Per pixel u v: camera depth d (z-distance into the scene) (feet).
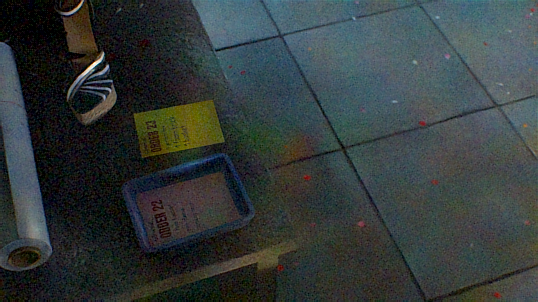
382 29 8.496
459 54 8.232
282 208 3.635
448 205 6.870
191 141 3.912
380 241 6.604
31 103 4.089
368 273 6.389
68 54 4.352
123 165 3.806
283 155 7.251
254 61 8.129
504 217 6.785
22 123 3.729
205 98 4.124
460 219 6.767
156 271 3.397
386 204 6.872
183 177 3.724
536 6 8.790
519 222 6.750
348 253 6.520
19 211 3.299
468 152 7.294
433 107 7.691
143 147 3.882
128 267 3.410
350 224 6.722
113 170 3.784
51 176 3.755
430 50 8.268
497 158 7.246
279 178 7.063
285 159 7.218
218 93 4.151
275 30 8.473
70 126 3.980
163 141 3.911
